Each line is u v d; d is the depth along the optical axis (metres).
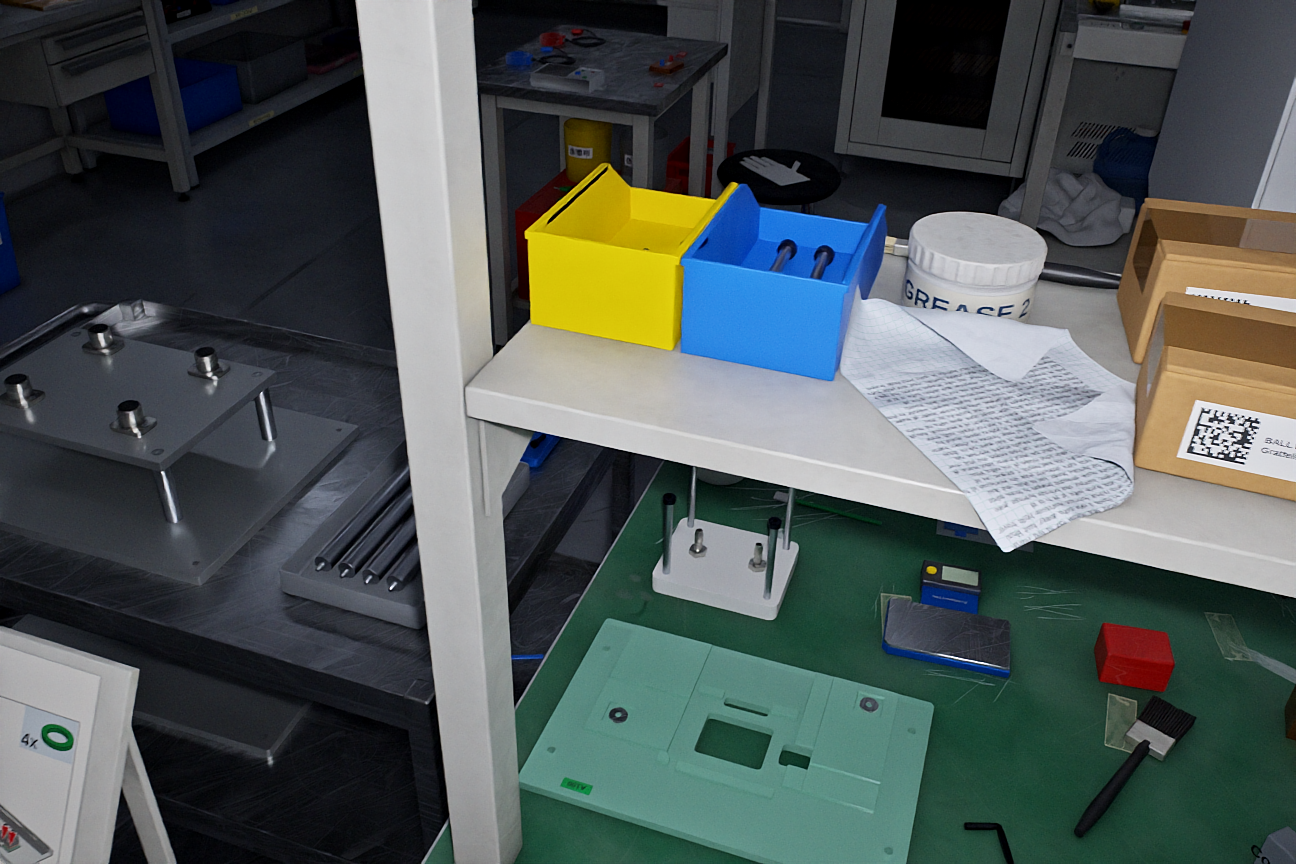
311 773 1.284
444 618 0.716
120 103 4.127
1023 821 0.920
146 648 1.082
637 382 0.620
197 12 4.081
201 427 1.198
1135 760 0.962
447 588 0.700
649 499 1.275
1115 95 3.909
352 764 1.296
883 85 4.154
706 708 1.003
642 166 2.703
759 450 0.568
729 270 0.611
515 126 4.815
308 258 3.649
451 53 0.528
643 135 2.661
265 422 1.319
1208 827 0.919
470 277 0.595
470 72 0.550
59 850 0.672
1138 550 0.525
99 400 1.238
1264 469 0.537
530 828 0.902
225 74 4.303
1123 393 0.607
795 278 0.601
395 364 1.505
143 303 1.604
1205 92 1.634
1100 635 1.069
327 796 1.258
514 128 4.793
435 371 0.612
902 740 0.978
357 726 1.344
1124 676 1.043
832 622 1.113
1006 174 4.171
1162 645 1.043
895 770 0.950
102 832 0.664
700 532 1.151
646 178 2.716
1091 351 0.664
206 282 3.484
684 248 0.628
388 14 0.512
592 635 1.089
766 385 0.621
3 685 0.681
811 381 0.626
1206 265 0.612
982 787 0.947
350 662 1.050
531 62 2.835
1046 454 0.569
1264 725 1.014
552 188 3.092
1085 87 3.928
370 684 0.994
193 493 1.243
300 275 3.543
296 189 4.147
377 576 1.128
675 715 0.990
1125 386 0.614
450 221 0.561
